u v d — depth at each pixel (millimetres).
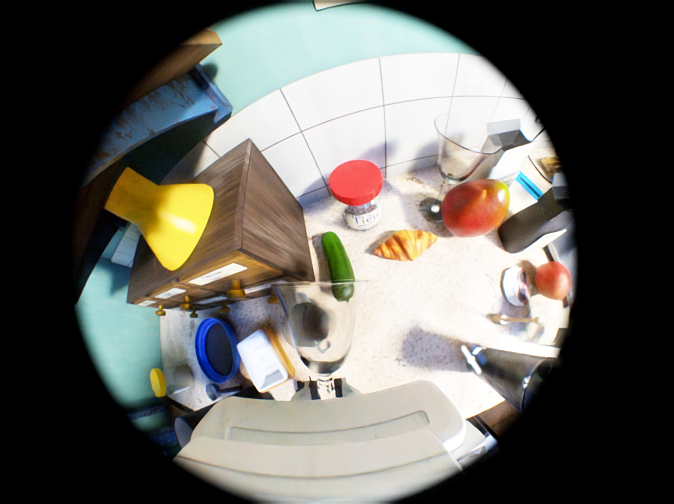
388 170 344
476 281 237
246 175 182
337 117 213
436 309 251
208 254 145
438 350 226
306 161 289
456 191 208
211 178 204
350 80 157
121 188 85
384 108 202
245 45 93
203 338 377
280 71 138
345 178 245
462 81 134
